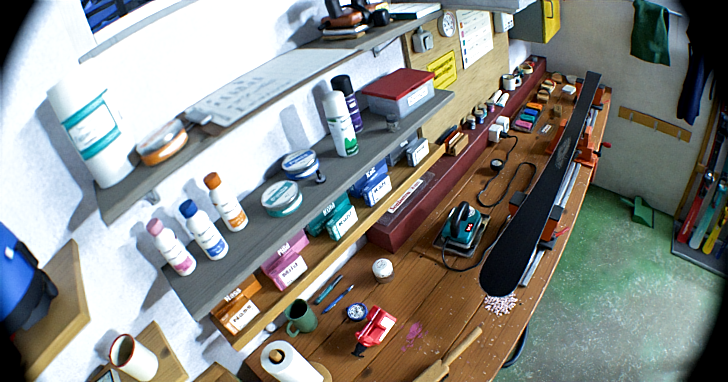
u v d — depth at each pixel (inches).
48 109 15.26
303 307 39.54
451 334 34.41
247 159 29.99
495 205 47.14
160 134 17.52
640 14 45.22
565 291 66.19
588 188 86.81
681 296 51.17
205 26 22.43
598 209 80.04
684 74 46.42
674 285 54.19
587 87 55.34
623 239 70.10
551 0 55.69
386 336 36.24
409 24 28.05
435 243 44.54
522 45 71.77
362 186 40.19
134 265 24.19
